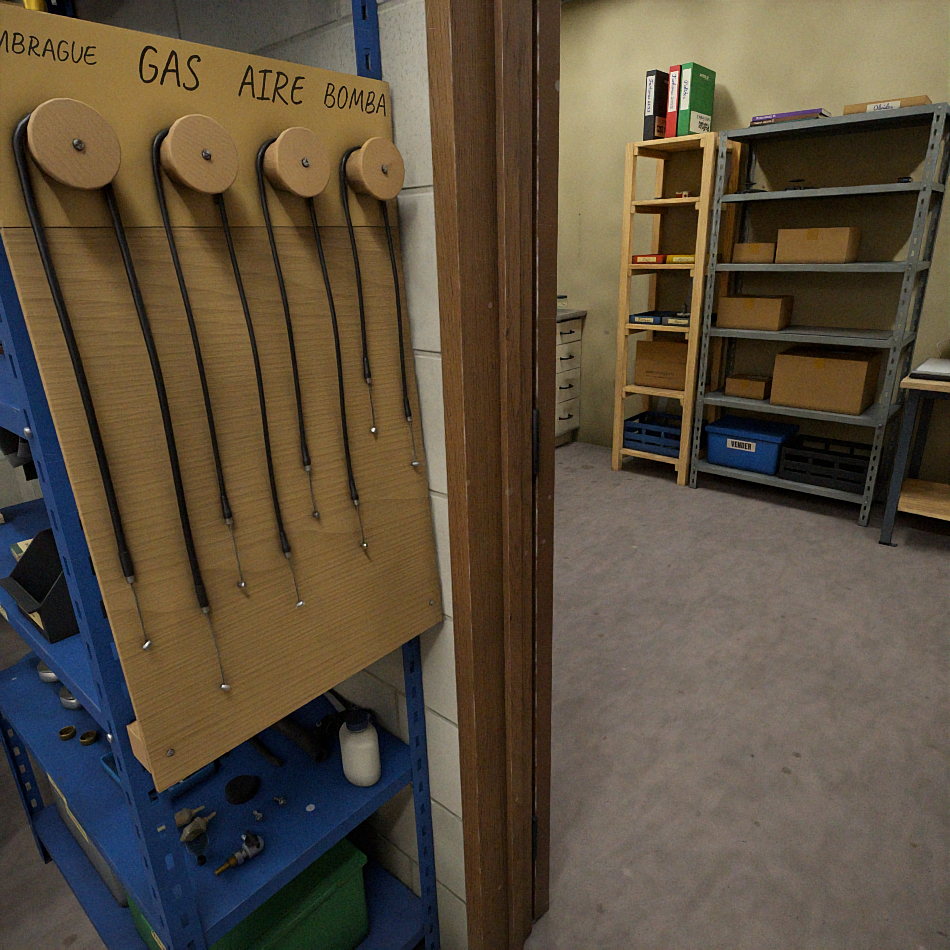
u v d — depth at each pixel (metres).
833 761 1.758
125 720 0.711
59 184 0.550
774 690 2.038
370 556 0.865
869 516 3.150
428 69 0.746
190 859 0.957
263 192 0.680
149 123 0.592
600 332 4.249
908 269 2.754
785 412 3.245
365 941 1.217
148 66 0.582
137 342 0.615
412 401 0.886
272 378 0.724
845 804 1.625
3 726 1.432
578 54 3.843
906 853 1.493
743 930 1.338
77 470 0.590
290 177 0.660
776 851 1.507
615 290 4.098
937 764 1.739
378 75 0.787
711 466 3.605
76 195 0.561
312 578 0.800
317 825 1.008
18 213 0.533
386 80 0.791
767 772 1.728
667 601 2.551
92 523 0.606
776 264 3.102
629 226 3.510
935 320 3.068
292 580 0.778
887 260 3.127
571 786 1.702
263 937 1.035
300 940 1.086
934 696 1.992
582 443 4.550
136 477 0.630
